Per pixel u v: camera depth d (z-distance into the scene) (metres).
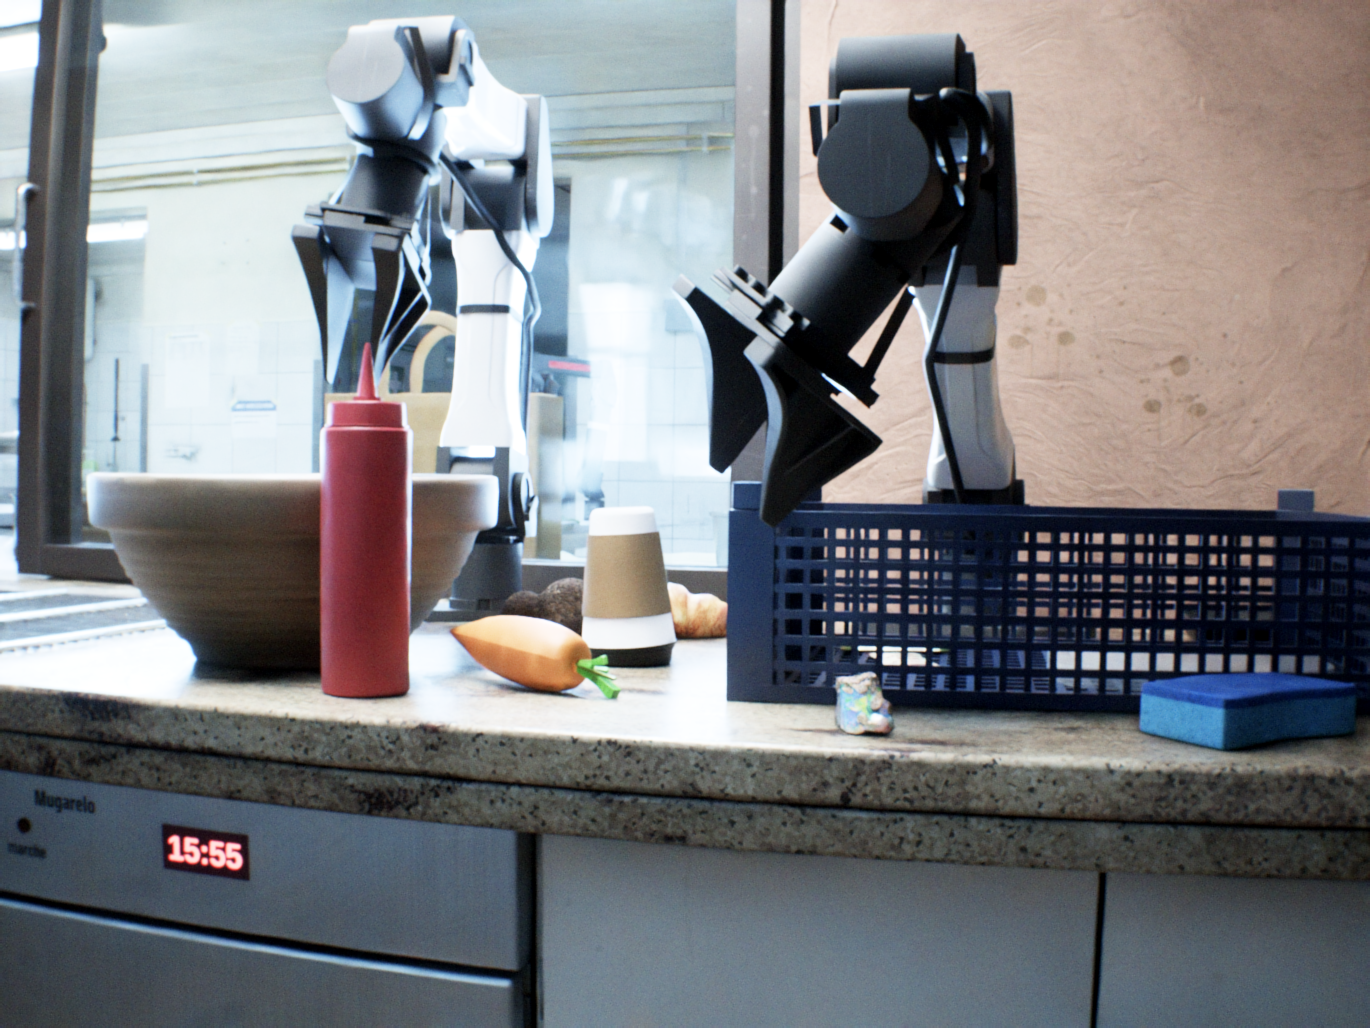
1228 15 1.281
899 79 0.798
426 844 0.821
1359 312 1.259
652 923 0.788
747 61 1.439
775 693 0.869
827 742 0.743
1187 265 1.297
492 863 0.811
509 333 1.309
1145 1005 0.723
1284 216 1.274
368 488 0.851
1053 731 0.776
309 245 1.008
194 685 0.883
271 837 0.847
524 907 0.818
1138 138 1.305
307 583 0.917
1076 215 1.321
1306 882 0.702
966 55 0.804
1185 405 1.300
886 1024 0.757
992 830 0.710
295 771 0.806
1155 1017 0.722
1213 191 1.289
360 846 0.832
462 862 0.816
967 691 0.850
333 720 0.798
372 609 0.853
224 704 0.819
